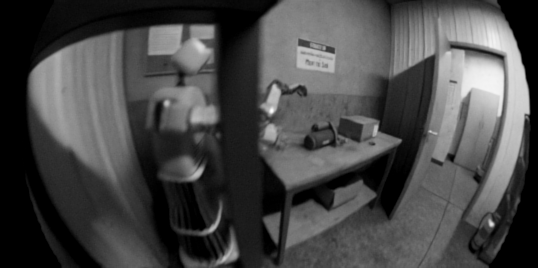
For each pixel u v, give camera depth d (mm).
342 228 1254
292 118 1309
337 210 1238
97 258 198
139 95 760
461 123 2145
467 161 1817
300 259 976
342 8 1223
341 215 1176
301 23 1100
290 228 1069
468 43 752
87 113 363
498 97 998
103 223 332
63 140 214
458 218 916
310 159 856
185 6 130
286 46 1108
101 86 457
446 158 2411
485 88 1421
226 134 201
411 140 1674
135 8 101
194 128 423
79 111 310
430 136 1038
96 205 319
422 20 1219
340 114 1574
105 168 461
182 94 486
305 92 959
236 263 358
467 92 1911
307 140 964
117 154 590
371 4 1382
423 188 1636
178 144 508
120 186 540
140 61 706
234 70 182
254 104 207
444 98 1082
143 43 681
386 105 2003
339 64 1392
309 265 920
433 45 1200
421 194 1528
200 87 931
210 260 714
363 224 1266
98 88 437
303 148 1001
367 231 1175
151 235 733
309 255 1008
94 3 54
